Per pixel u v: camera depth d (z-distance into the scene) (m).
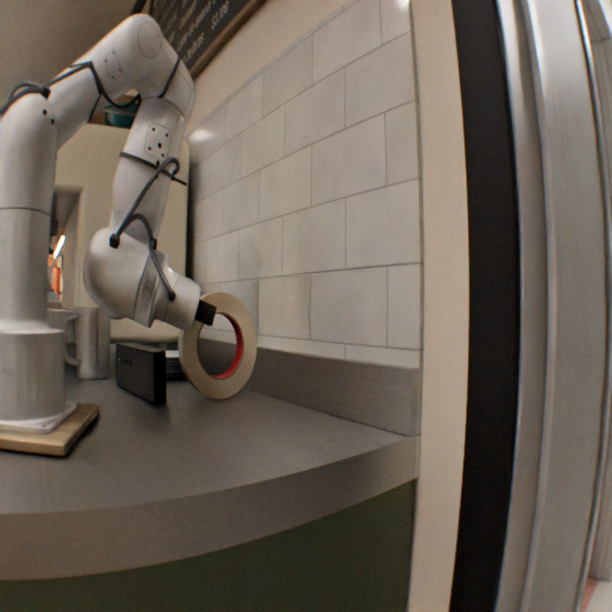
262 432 0.477
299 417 0.552
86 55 0.531
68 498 0.253
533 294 0.388
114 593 0.250
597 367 0.728
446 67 0.441
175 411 0.550
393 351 0.495
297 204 0.653
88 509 0.244
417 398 0.463
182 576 0.286
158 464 0.350
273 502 0.341
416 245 0.470
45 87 0.381
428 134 0.465
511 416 0.365
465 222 0.426
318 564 0.371
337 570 0.386
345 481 0.392
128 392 0.645
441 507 0.438
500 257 0.380
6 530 0.204
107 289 0.477
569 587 0.707
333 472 0.382
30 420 0.346
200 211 0.958
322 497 0.374
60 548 0.228
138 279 0.487
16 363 0.337
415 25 0.475
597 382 0.733
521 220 0.372
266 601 0.333
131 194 0.502
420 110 0.474
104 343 0.740
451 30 0.432
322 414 0.570
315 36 0.625
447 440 0.438
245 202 0.786
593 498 0.791
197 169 0.984
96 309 0.724
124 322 0.861
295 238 0.656
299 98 0.655
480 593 0.372
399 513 0.445
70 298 0.885
